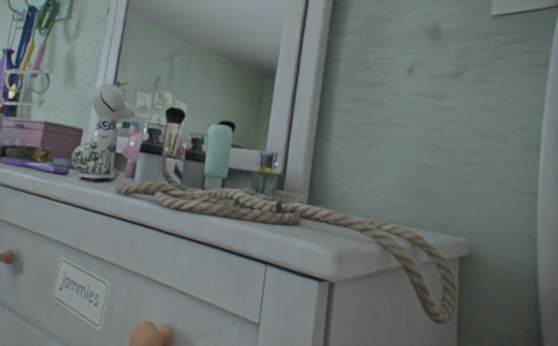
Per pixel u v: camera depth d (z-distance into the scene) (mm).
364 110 793
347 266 312
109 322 460
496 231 643
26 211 592
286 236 331
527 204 628
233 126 798
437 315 362
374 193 757
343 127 813
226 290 364
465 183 675
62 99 1475
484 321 638
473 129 681
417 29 760
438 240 524
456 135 694
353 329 356
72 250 524
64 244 536
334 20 864
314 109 809
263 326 337
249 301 348
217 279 372
